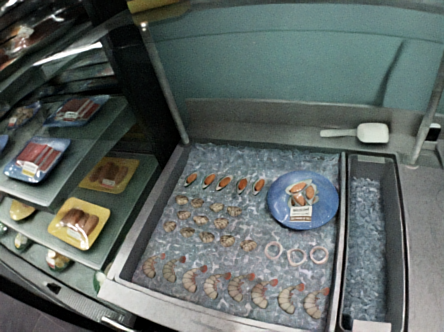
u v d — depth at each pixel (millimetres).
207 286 563
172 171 794
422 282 426
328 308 497
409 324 380
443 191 546
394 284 492
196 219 686
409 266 456
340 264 516
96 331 614
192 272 598
